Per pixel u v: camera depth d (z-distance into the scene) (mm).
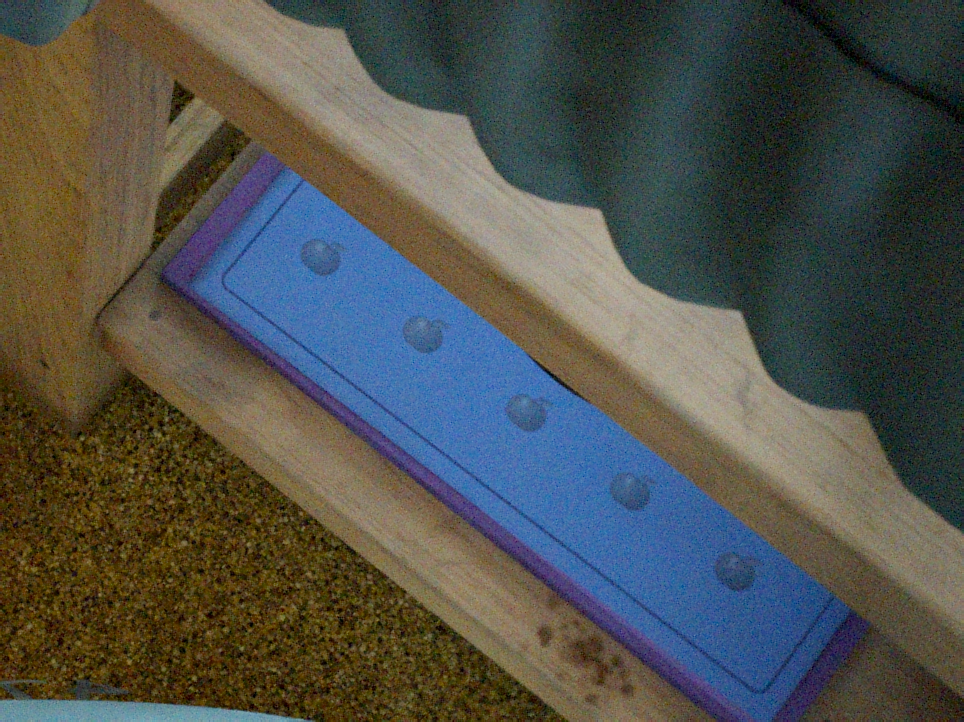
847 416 832
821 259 185
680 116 190
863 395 193
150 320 1472
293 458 1457
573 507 1441
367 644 1684
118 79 1134
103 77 1109
